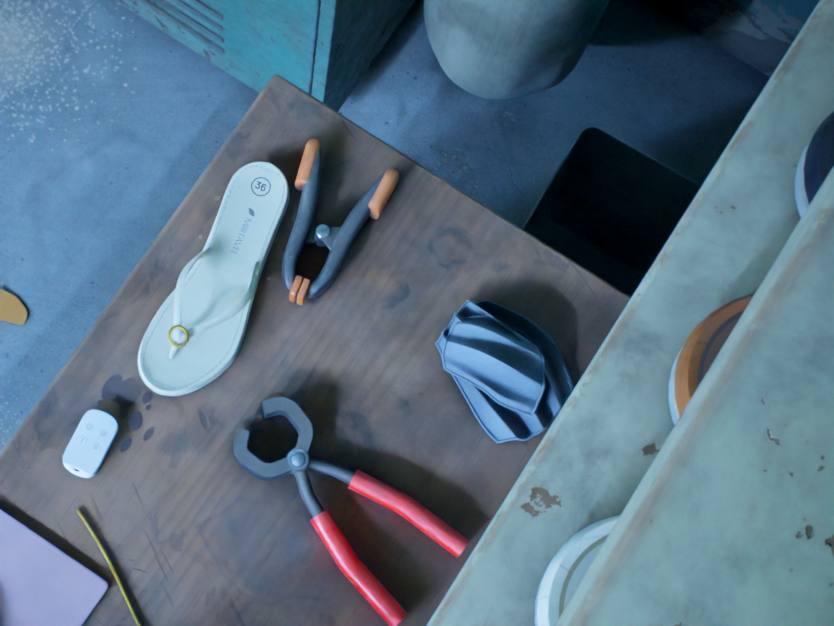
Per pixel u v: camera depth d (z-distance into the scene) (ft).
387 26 6.061
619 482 2.054
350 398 3.988
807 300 1.054
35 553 3.835
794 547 1.010
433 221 4.124
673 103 6.463
